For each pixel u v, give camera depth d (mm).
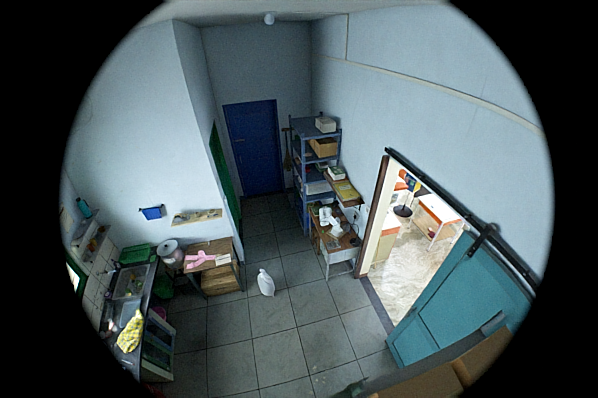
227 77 3312
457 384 734
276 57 3323
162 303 2979
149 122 1874
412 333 1990
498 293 1062
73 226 1876
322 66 3078
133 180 2162
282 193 5047
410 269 3400
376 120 2059
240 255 3364
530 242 894
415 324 1923
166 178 2265
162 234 2706
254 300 3058
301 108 3966
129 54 1478
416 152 1622
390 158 1978
